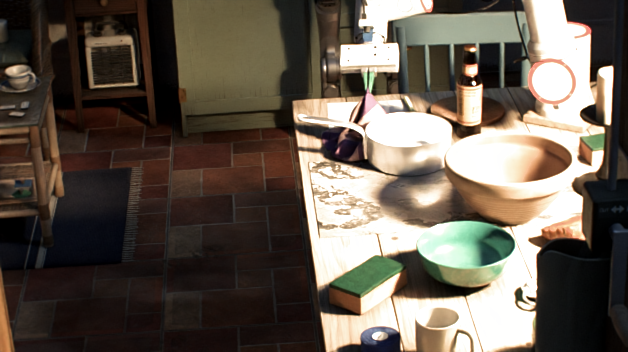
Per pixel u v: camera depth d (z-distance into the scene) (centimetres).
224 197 500.8
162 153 537.3
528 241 300.3
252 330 419.2
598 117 313.1
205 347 411.6
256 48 536.0
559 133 350.4
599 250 178.8
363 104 343.6
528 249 297.1
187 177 517.0
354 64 344.7
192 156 533.6
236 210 491.2
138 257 463.1
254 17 530.8
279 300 434.4
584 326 203.3
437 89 546.8
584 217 181.3
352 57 345.6
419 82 546.0
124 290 443.7
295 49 537.2
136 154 537.4
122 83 557.3
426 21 382.9
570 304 201.8
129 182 513.7
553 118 353.2
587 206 179.2
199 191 506.0
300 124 362.0
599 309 202.5
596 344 204.8
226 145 541.4
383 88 546.1
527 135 318.9
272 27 532.9
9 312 433.7
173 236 475.5
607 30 595.1
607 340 200.1
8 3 559.7
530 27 334.9
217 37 533.1
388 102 372.7
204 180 514.1
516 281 285.2
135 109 578.0
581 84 351.0
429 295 281.8
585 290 201.0
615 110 173.6
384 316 275.3
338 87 512.9
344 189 326.4
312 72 540.6
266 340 413.8
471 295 281.0
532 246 298.2
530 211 302.1
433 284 285.7
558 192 302.3
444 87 546.7
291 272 450.0
